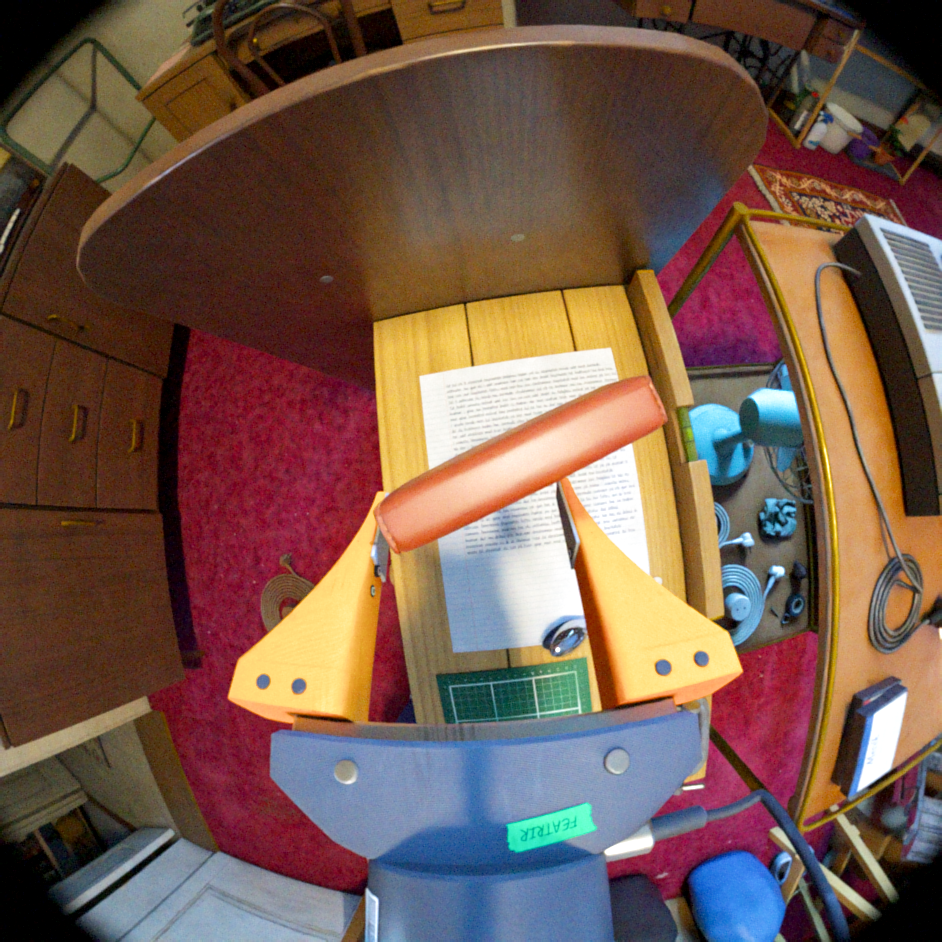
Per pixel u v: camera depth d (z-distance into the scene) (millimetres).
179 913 514
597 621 96
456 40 104
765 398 442
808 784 189
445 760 65
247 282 284
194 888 677
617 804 54
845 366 237
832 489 218
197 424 1130
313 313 394
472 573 413
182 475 1120
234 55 475
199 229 189
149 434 919
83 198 534
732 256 941
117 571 737
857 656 209
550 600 399
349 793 59
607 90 129
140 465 875
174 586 1085
